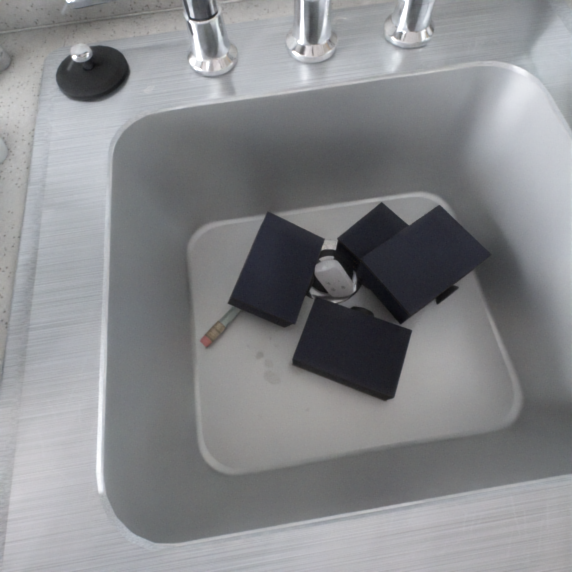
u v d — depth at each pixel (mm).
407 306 374
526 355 404
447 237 402
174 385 373
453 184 486
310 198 500
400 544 209
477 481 238
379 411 416
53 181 313
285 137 396
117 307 286
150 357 329
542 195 353
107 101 346
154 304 360
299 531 213
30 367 254
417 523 213
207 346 443
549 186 343
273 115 368
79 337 261
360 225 459
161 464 310
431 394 421
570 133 316
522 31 364
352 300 467
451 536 210
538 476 227
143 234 364
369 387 386
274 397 426
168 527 241
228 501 294
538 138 348
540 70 343
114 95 349
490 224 434
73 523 218
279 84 347
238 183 451
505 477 236
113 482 238
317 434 409
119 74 351
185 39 375
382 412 416
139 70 361
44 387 249
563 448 285
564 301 344
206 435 413
